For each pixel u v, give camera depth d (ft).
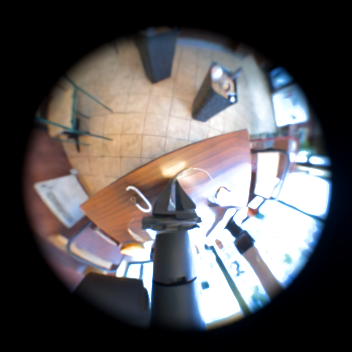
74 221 1.144
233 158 0.554
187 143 2.707
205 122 2.430
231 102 1.016
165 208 0.267
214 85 0.917
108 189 0.442
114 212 0.513
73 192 1.449
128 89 1.493
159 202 0.289
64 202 1.037
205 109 1.589
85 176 2.196
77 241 0.500
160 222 0.214
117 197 0.477
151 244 0.764
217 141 0.478
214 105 1.321
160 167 0.471
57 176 1.028
